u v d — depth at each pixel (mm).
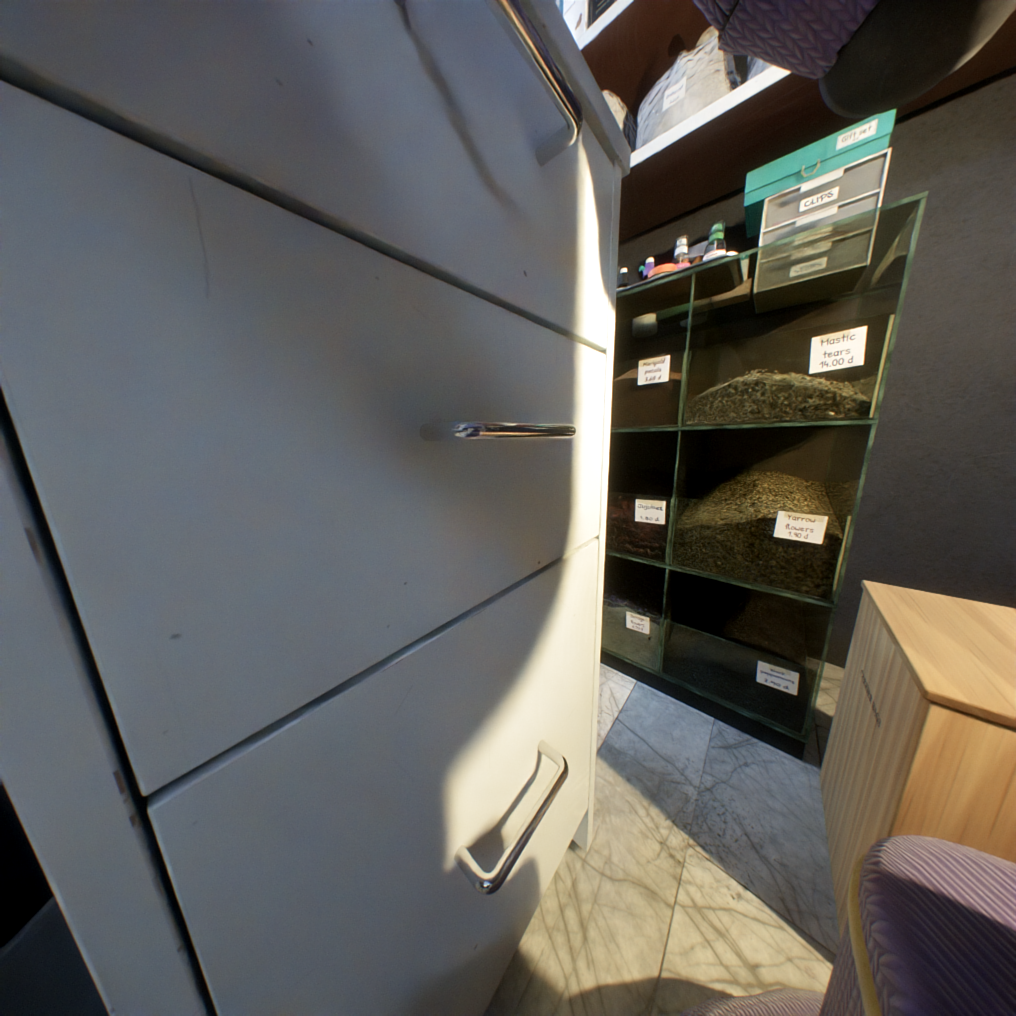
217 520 108
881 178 579
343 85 122
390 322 147
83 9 78
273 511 120
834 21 187
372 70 129
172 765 107
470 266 178
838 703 547
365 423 143
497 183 186
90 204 82
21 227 75
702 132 662
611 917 425
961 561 699
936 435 693
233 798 121
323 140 119
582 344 286
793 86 578
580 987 372
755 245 835
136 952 106
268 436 117
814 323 778
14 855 354
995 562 670
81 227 81
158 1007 112
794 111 623
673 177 776
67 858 92
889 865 149
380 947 187
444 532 187
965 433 668
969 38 176
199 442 103
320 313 125
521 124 196
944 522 706
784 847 492
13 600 80
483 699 235
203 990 126
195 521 104
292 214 114
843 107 216
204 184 97
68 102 81
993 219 606
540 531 268
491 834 265
